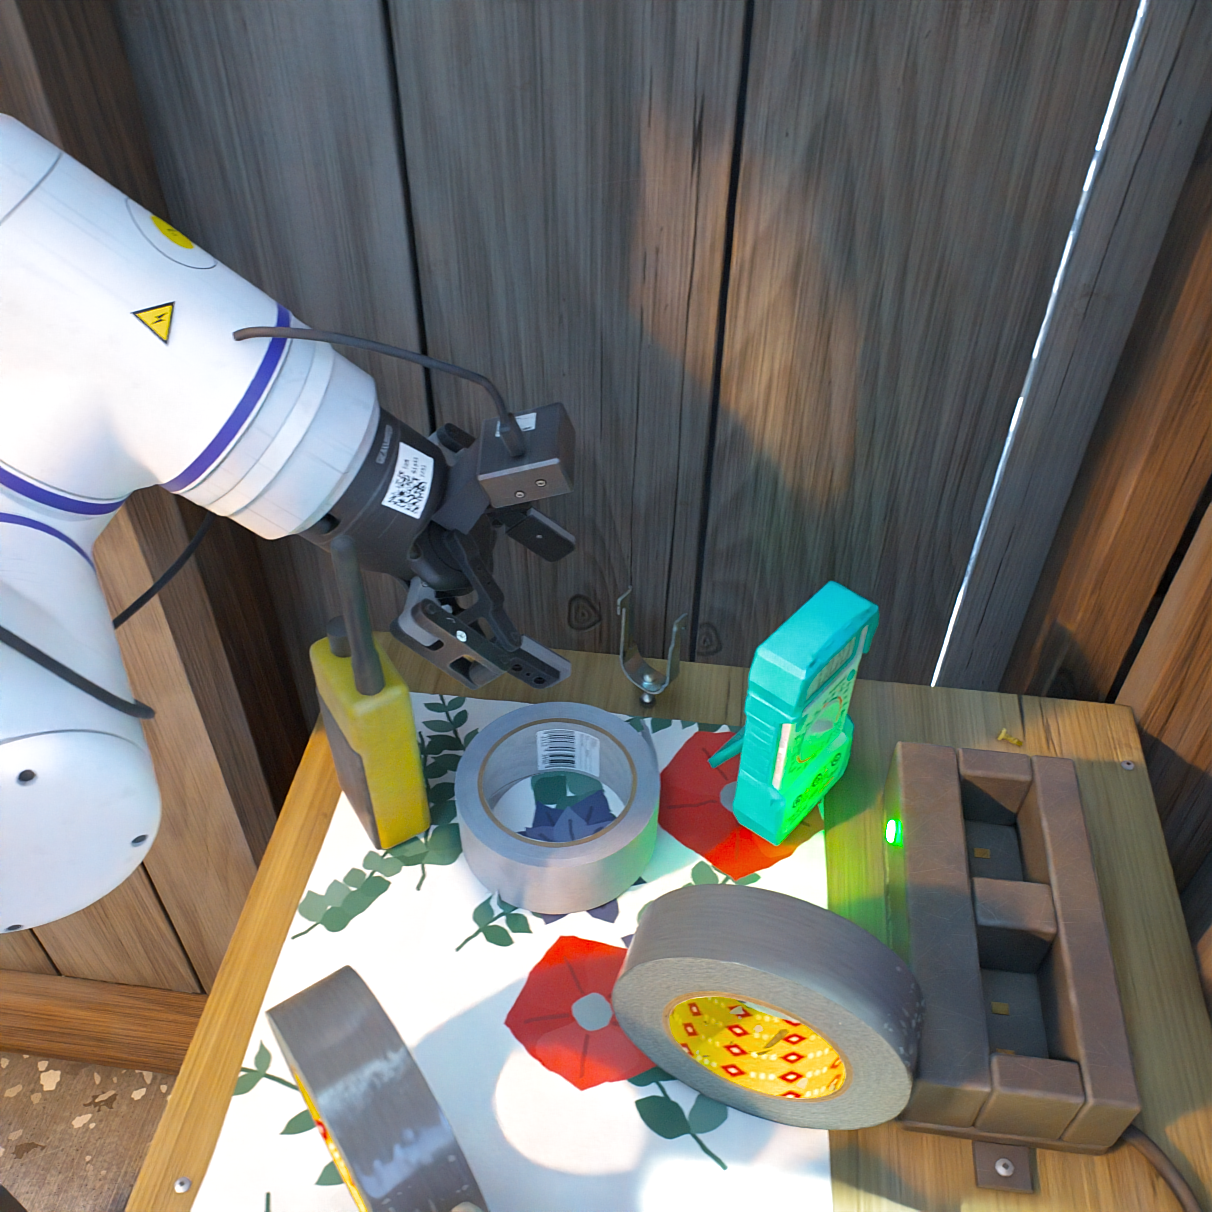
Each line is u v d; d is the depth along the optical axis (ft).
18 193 1.460
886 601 2.813
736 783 2.251
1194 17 1.857
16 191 1.459
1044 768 2.056
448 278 2.353
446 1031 1.894
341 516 1.816
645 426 2.545
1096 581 2.309
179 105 2.173
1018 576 2.706
